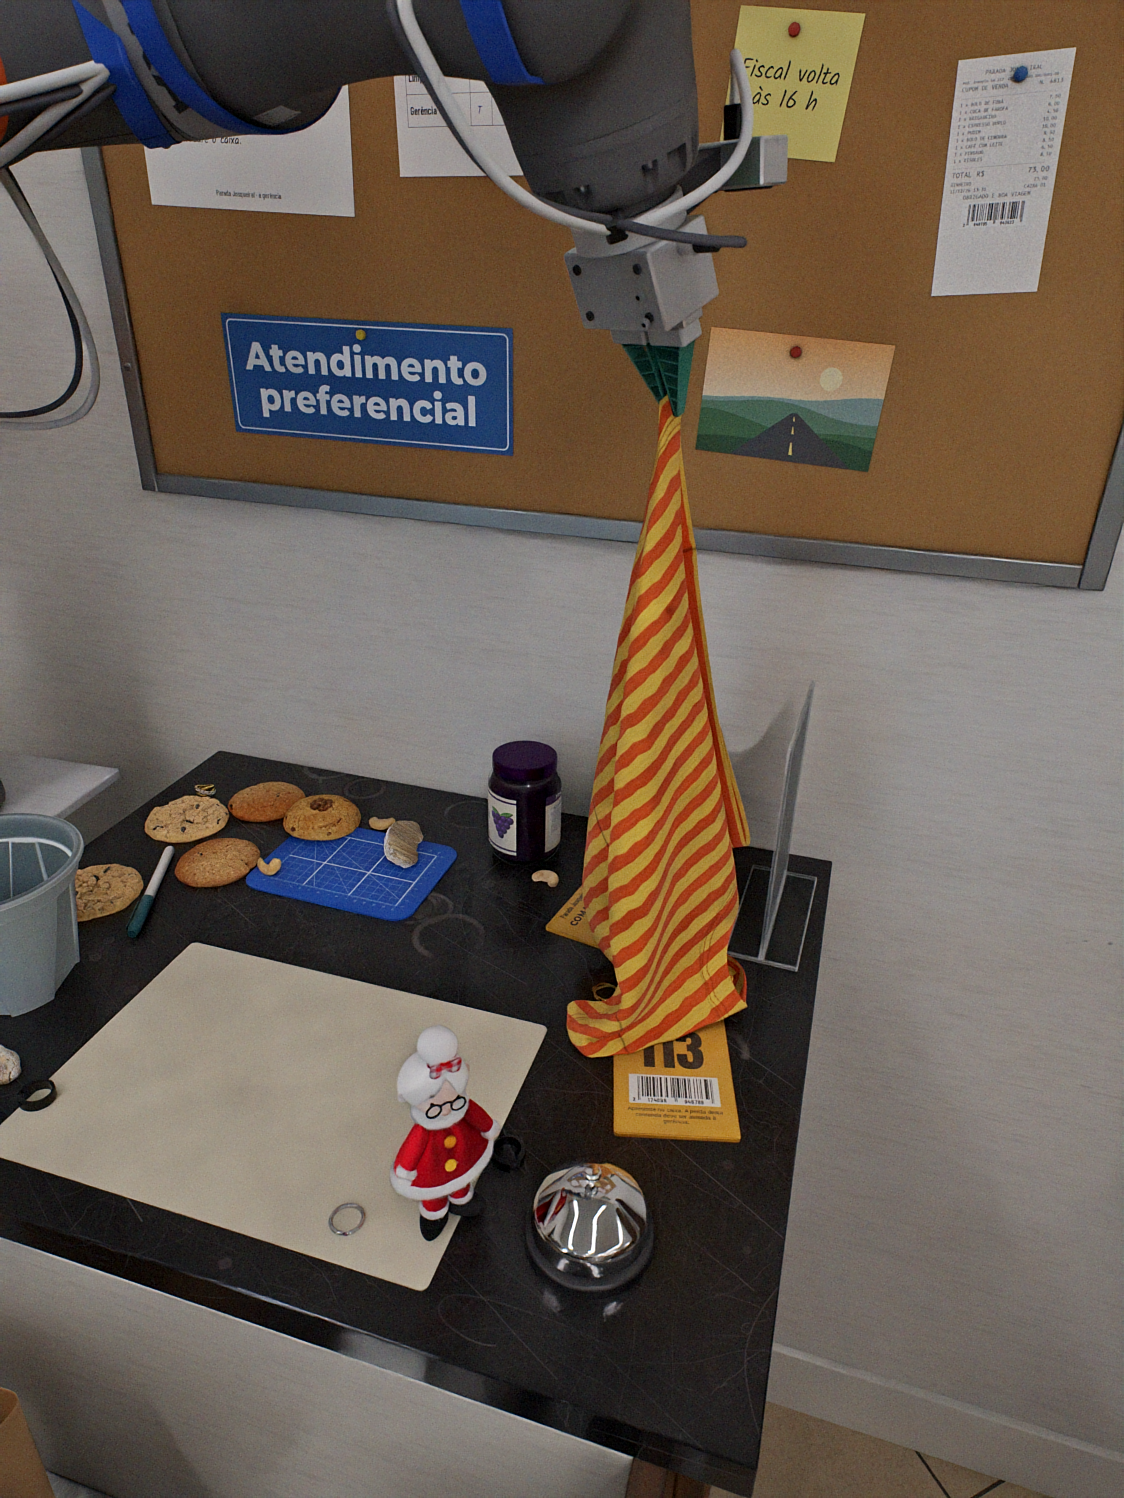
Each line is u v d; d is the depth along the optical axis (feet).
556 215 1.678
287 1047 2.501
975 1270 3.970
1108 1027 3.318
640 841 2.344
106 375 3.383
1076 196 2.344
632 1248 1.939
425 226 2.815
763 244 2.580
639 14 1.527
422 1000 2.666
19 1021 2.575
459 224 2.785
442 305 2.896
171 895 3.077
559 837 3.305
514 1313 1.904
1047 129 2.306
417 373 3.005
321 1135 2.259
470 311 2.880
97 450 3.526
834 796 3.249
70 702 4.108
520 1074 2.437
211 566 3.597
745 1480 1.700
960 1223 3.887
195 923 2.954
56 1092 2.346
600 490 2.995
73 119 1.702
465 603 3.349
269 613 3.610
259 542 3.490
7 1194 2.116
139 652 3.878
